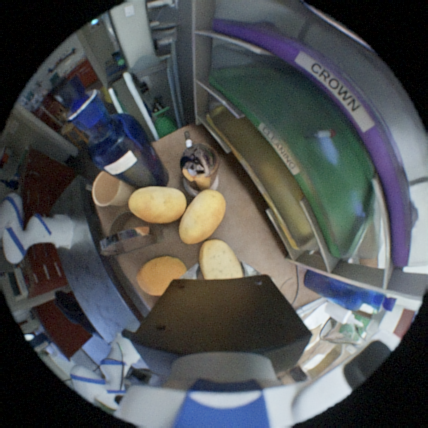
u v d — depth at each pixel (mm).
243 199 253
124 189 203
